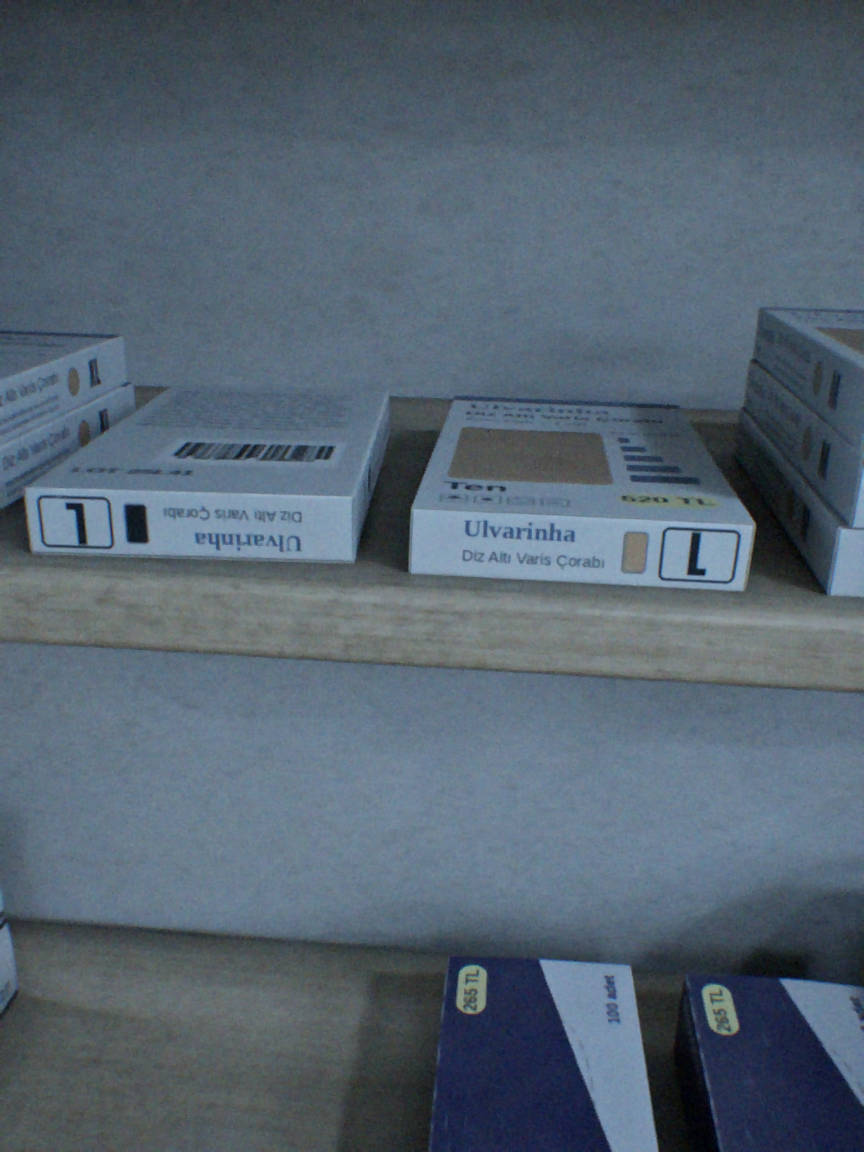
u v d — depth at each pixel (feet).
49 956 2.555
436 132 1.976
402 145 1.990
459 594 1.104
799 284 2.015
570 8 1.885
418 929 2.631
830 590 1.116
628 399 2.120
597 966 2.248
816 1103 1.930
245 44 1.952
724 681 1.105
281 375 2.165
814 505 1.191
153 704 2.469
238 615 1.124
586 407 1.652
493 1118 1.880
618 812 2.461
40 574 1.136
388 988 2.479
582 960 2.620
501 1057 2.012
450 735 2.428
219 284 2.111
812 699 2.316
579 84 1.927
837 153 1.930
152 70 1.982
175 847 2.608
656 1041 2.347
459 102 1.955
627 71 1.912
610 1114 1.894
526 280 2.056
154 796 2.560
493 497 1.163
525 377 2.123
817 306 2.026
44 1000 2.420
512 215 2.016
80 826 2.610
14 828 2.630
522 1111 1.896
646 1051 2.319
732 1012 2.133
